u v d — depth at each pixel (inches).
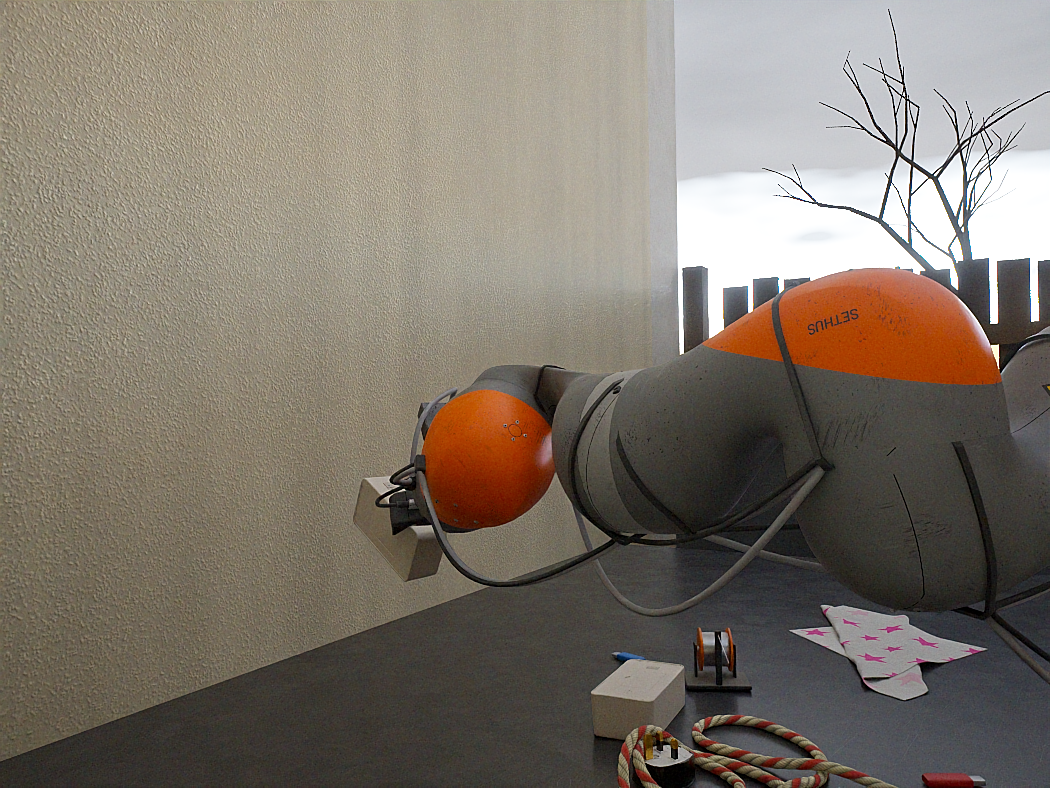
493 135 81.29
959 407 19.85
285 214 57.08
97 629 44.66
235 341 53.05
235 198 53.37
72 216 44.01
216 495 51.50
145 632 47.11
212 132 51.96
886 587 20.91
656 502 25.28
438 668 46.86
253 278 54.47
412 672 46.24
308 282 58.81
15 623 41.05
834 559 21.66
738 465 24.78
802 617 56.92
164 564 48.24
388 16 67.51
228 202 52.88
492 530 79.35
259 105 55.35
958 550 20.22
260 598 54.36
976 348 20.44
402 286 68.15
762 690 42.52
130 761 35.34
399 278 67.83
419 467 31.76
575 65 97.87
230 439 52.52
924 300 20.56
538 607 60.74
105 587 45.09
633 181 112.96
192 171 50.59
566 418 27.34
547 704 40.91
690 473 24.62
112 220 45.96
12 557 40.98
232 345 52.84
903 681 43.19
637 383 26.11
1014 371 24.35
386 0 67.34
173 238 49.29
